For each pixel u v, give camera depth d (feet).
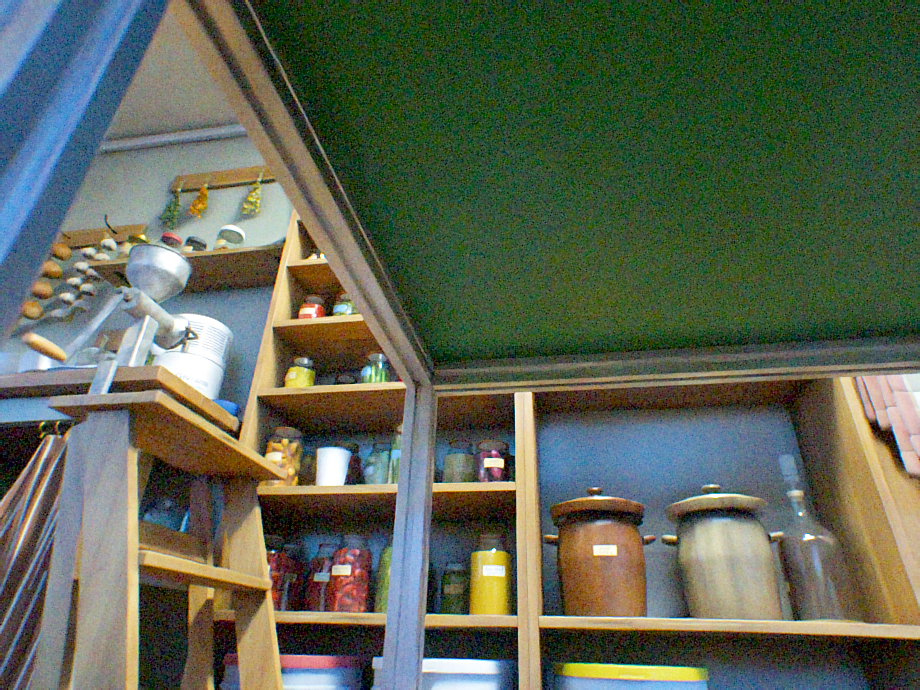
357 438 5.472
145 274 4.188
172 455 3.716
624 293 2.743
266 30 1.581
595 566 3.811
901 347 3.015
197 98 7.783
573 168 2.048
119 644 2.395
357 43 1.647
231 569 3.808
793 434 4.781
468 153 2.000
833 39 1.604
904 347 3.014
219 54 1.521
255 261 6.208
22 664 3.067
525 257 2.516
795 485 4.583
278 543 4.952
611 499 3.970
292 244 5.571
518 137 1.932
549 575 4.575
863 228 2.290
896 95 1.758
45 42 0.881
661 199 2.174
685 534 3.954
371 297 2.607
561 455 5.043
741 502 3.821
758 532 3.803
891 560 3.487
